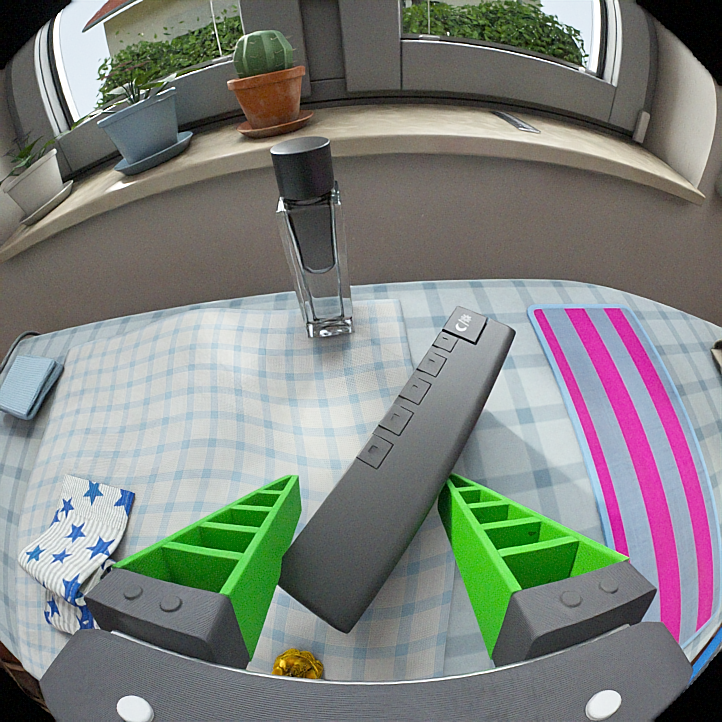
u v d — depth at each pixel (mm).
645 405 174
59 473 174
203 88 285
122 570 51
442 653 112
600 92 262
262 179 297
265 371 215
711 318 486
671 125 234
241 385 210
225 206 319
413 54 269
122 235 326
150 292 413
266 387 208
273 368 216
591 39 202
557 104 299
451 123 268
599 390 185
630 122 286
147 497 167
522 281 254
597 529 138
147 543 150
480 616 61
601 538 134
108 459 182
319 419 192
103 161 345
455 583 135
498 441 176
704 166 206
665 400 173
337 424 189
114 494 163
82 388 219
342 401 198
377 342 221
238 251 374
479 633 118
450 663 111
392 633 122
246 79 210
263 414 196
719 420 156
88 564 120
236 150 254
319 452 180
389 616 127
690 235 314
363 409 193
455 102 334
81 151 306
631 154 267
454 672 108
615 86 245
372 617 127
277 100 239
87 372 228
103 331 259
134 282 393
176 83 269
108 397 212
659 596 101
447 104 337
